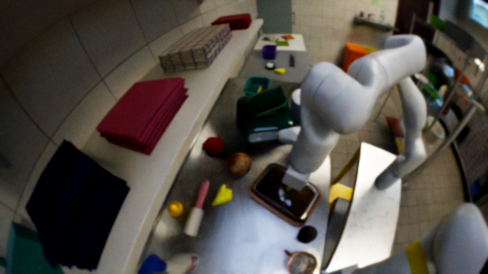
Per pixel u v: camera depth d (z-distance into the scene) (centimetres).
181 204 53.5
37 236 9.7
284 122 61.7
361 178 60.9
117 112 24.3
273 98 61.0
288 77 110.3
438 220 54.5
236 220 51.0
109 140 24.9
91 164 12.3
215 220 52.0
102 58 29.2
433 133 66.4
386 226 41.8
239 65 132.6
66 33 17.6
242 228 48.7
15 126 10.2
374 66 15.7
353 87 14.5
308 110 22.1
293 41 159.1
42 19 8.2
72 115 24.3
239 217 51.5
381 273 8.4
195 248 45.7
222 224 50.7
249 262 40.4
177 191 61.8
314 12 196.5
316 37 229.6
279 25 181.1
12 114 9.3
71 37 19.2
